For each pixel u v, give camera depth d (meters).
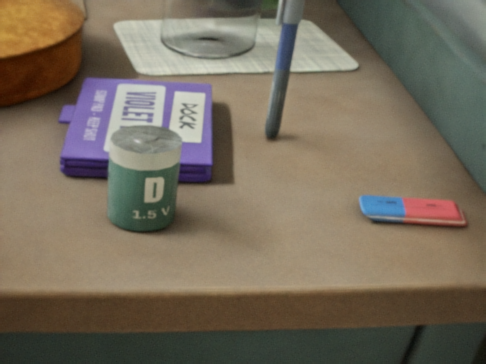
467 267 0.454
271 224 0.476
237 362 0.494
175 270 0.432
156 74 0.637
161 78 0.636
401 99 0.639
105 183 0.500
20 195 0.481
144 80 0.630
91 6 0.767
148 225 0.456
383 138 0.580
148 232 0.460
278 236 0.467
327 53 0.701
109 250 0.442
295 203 0.498
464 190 0.527
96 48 0.678
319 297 0.431
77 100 0.560
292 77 0.657
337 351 0.498
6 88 0.566
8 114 0.567
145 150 0.427
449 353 0.506
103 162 0.496
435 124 0.598
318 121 0.594
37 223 0.458
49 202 0.477
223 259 0.444
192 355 0.485
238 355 0.490
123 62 0.657
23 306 0.412
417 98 0.630
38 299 0.410
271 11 0.790
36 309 0.414
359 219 0.488
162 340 0.474
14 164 0.510
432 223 0.486
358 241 0.469
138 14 0.755
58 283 0.415
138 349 0.477
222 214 0.481
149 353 0.480
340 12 0.806
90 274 0.423
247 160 0.537
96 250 0.441
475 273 0.450
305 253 0.455
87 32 0.708
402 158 0.557
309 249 0.458
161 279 0.425
